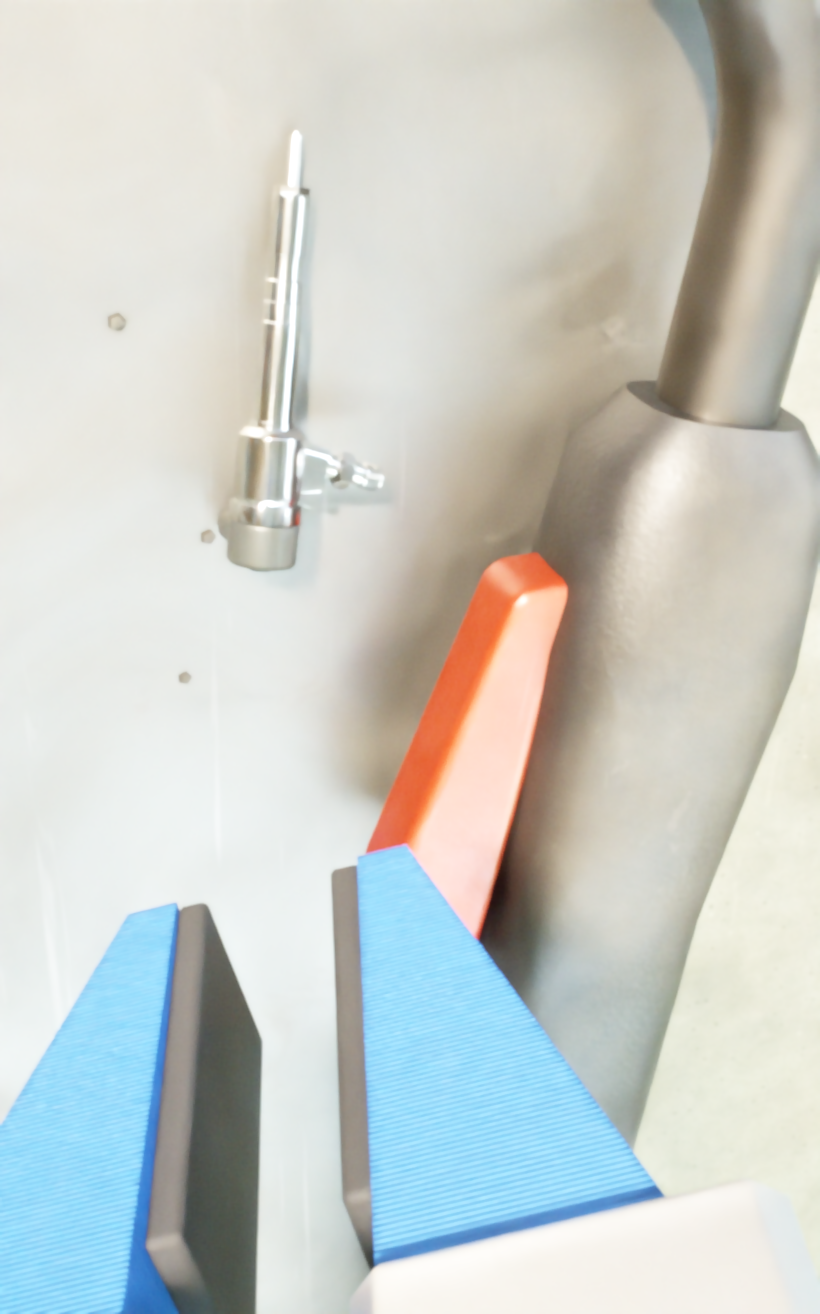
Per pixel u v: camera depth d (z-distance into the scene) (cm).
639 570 18.9
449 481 20.6
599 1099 22.8
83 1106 8.9
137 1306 7.8
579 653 19.4
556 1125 7.9
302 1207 26.0
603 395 20.8
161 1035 9.4
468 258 19.3
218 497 19.7
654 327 20.6
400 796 21.0
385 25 17.7
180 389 18.9
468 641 20.1
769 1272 6.6
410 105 18.2
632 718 19.6
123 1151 8.5
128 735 20.9
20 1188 8.5
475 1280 6.9
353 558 20.7
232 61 17.3
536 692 20.0
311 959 23.6
